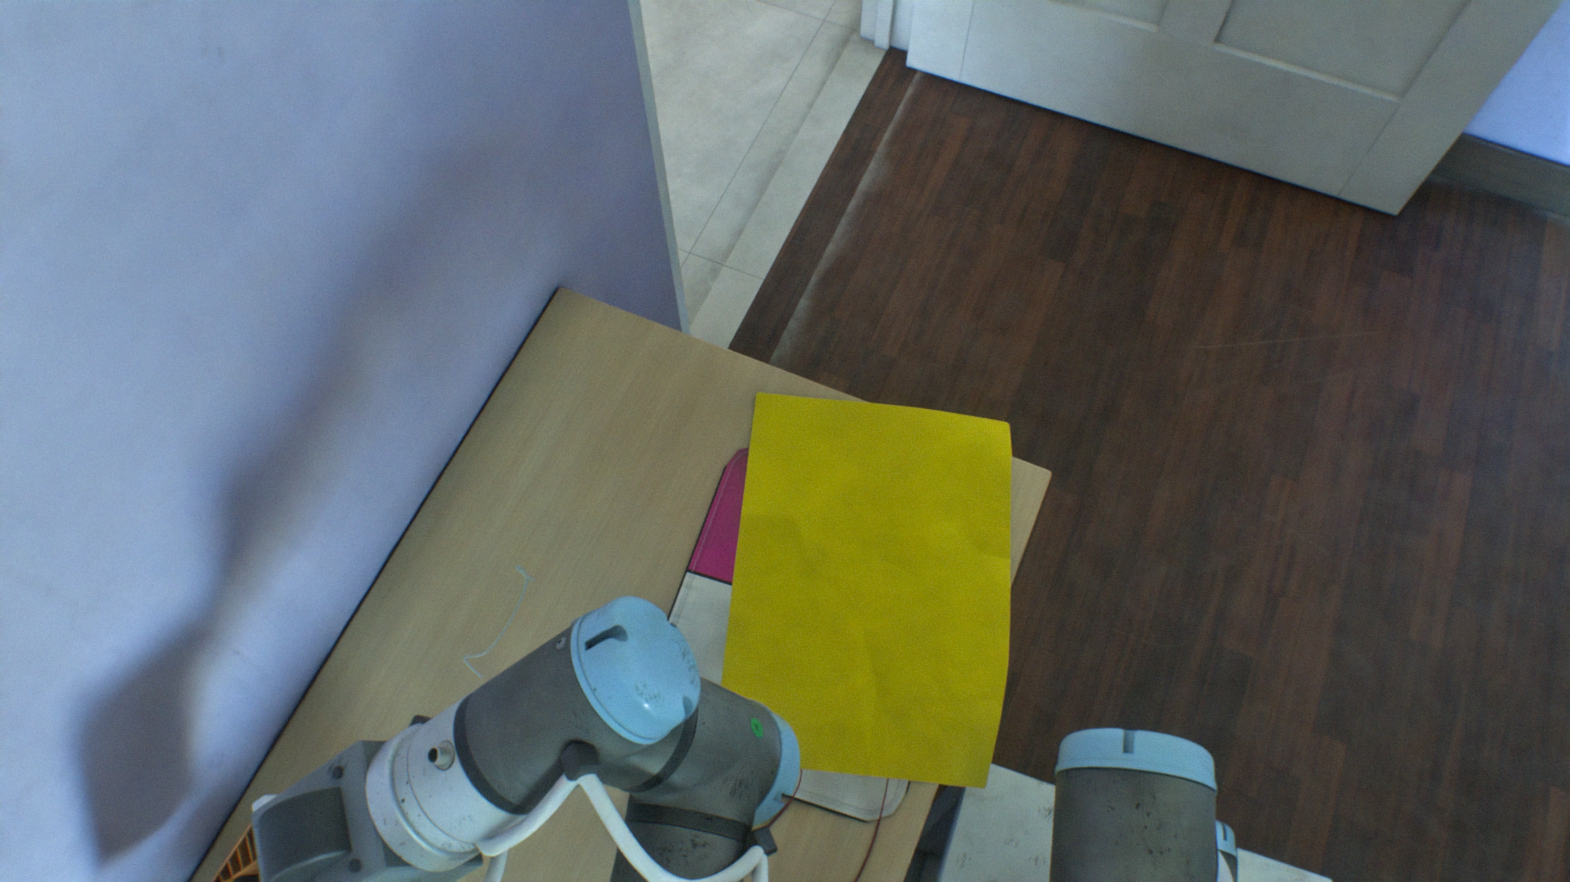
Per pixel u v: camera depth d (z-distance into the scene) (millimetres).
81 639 566
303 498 711
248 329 601
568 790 464
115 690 605
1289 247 1872
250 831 571
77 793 606
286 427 666
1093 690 1543
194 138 515
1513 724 1513
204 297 560
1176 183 1934
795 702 790
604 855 747
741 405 899
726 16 2124
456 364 837
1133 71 1855
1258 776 1488
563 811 760
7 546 499
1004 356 1783
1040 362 1777
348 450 740
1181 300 1826
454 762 482
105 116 465
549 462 878
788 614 819
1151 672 1553
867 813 756
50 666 552
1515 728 1511
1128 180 1938
